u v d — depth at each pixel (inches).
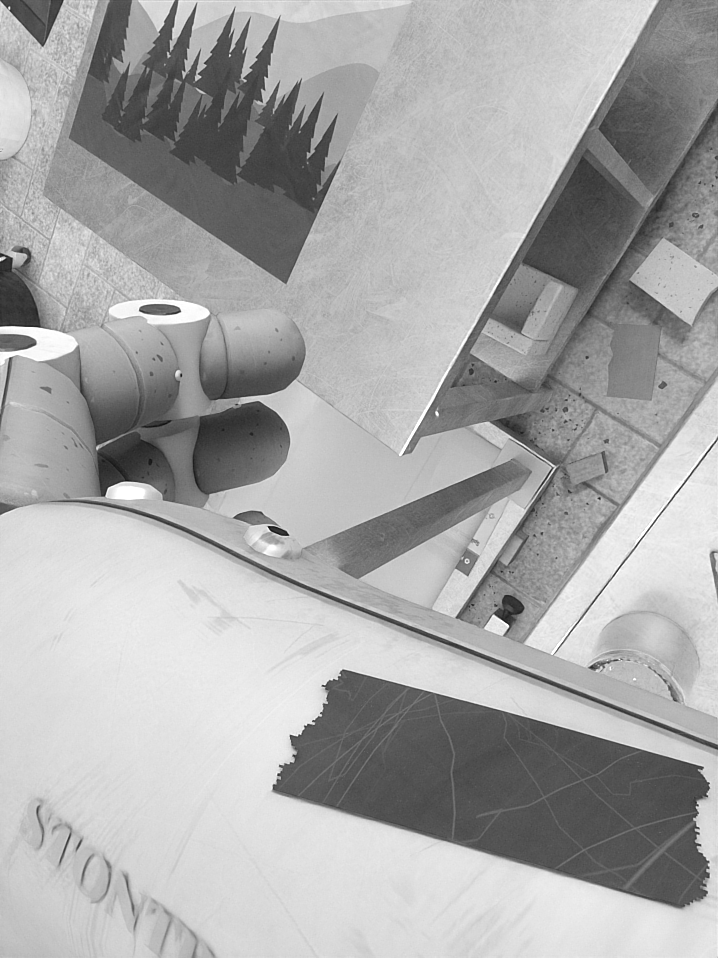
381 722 2.09
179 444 7.80
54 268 73.42
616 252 42.97
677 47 40.03
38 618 2.51
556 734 2.05
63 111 69.73
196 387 7.20
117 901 2.11
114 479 7.11
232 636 2.36
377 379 30.92
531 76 26.24
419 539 35.47
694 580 23.54
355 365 31.33
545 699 2.19
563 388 51.41
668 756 2.02
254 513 8.87
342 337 31.44
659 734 2.11
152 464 7.51
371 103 29.29
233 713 2.18
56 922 2.27
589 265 43.79
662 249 45.97
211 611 2.45
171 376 6.74
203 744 2.14
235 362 7.25
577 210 43.67
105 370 6.09
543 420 52.41
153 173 35.00
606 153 31.61
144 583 2.55
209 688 2.24
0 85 68.09
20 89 70.32
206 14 32.30
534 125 26.42
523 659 2.40
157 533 2.76
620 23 24.64
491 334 43.22
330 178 30.63
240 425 8.24
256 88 31.66
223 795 2.06
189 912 2.01
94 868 2.15
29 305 71.59
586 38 25.21
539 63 26.05
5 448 3.97
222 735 2.14
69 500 3.09
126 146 35.53
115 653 2.37
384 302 30.26
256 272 33.08
